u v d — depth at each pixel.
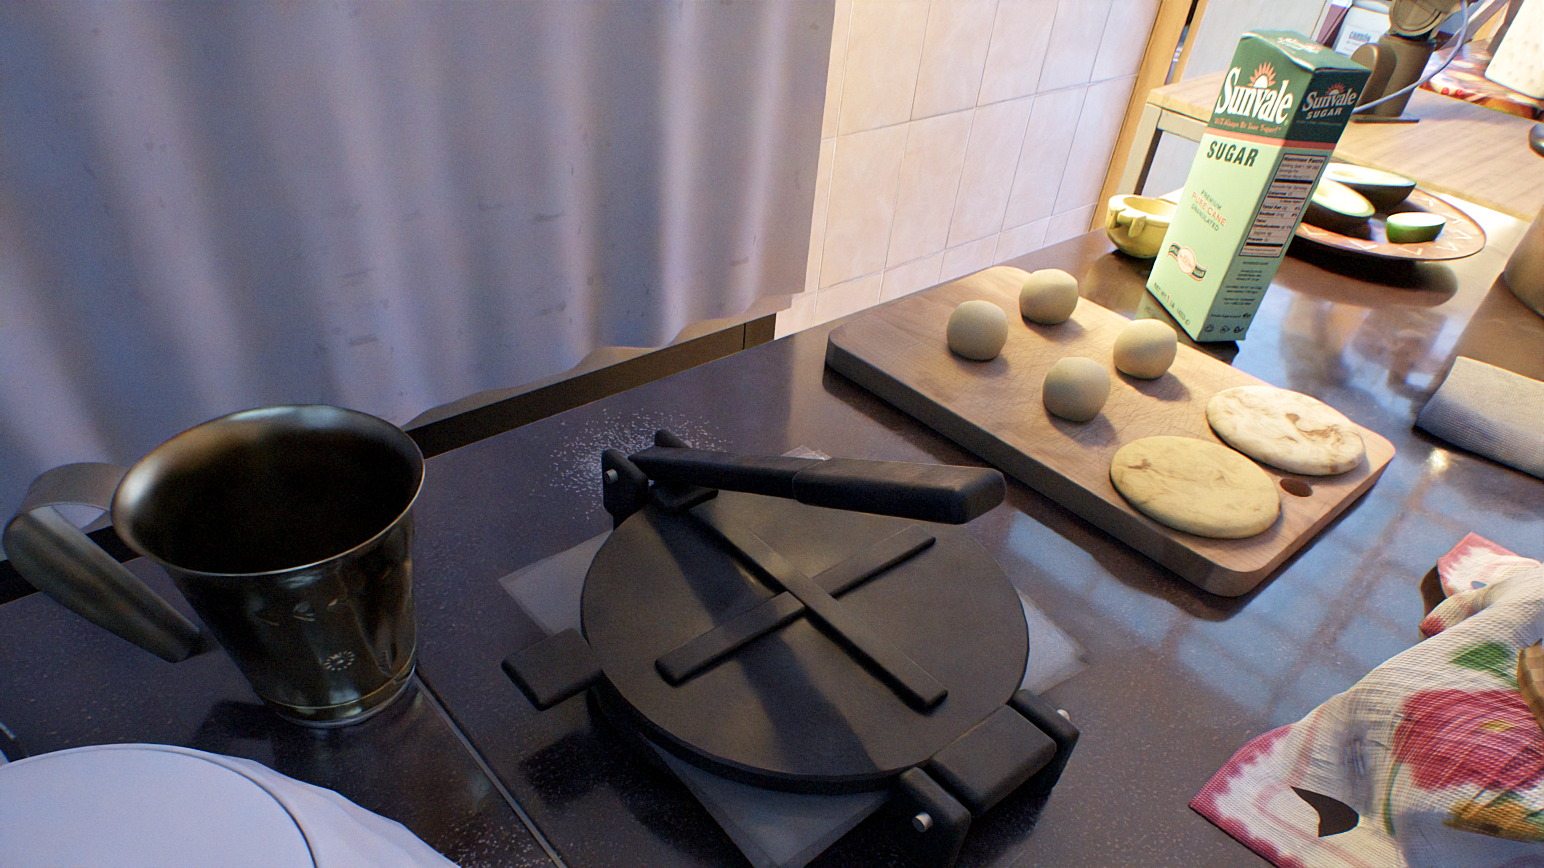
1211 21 2.211
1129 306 0.719
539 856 0.350
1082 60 2.129
